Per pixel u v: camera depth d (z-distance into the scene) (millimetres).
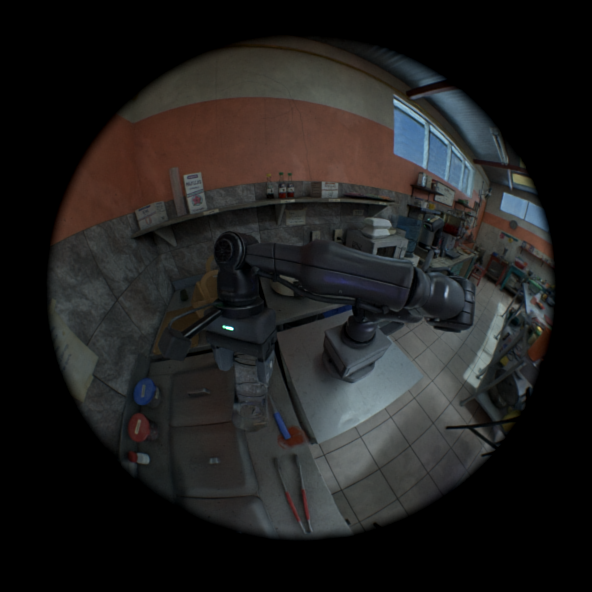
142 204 634
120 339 393
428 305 129
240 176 834
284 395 499
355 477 576
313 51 329
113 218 395
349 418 420
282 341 723
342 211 1236
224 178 803
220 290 176
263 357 178
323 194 903
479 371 992
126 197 468
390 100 678
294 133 765
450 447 526
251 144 732
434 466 454
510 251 1992
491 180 1799
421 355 1398
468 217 2209
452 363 1210
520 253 1676
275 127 706
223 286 176
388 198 1058
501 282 2435
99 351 259
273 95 551
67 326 141
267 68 394
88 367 184
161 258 894
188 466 221
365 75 504
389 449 710
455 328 130
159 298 805
